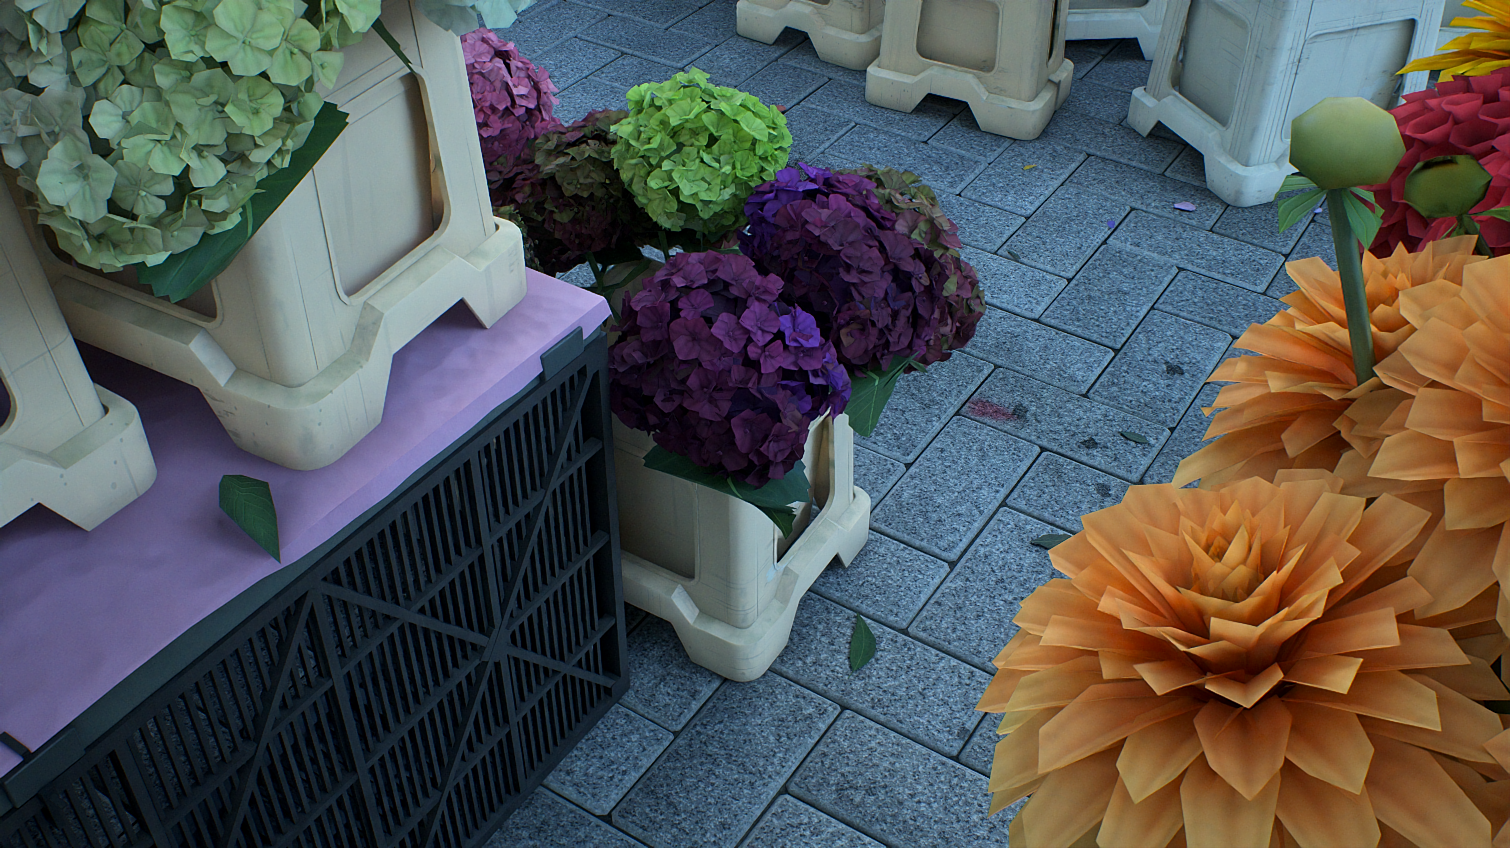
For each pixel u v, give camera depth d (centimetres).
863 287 114.3
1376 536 26.1
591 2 254.2
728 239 142.0
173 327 91.0
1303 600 24.9
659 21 248.2
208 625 83.6
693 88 124.5
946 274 122.0
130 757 81.7
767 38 240.7
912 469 158.7
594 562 124.3
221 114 66.0
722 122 120.3
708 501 126.0
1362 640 24.7
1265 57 191.6
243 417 91.3
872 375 120.1
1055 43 218.3
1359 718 25.6
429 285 96.1
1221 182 202.9
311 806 99.5
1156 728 25.6
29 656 79.7
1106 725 25.9
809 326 111.9
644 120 124.4
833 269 115.3
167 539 87.0
